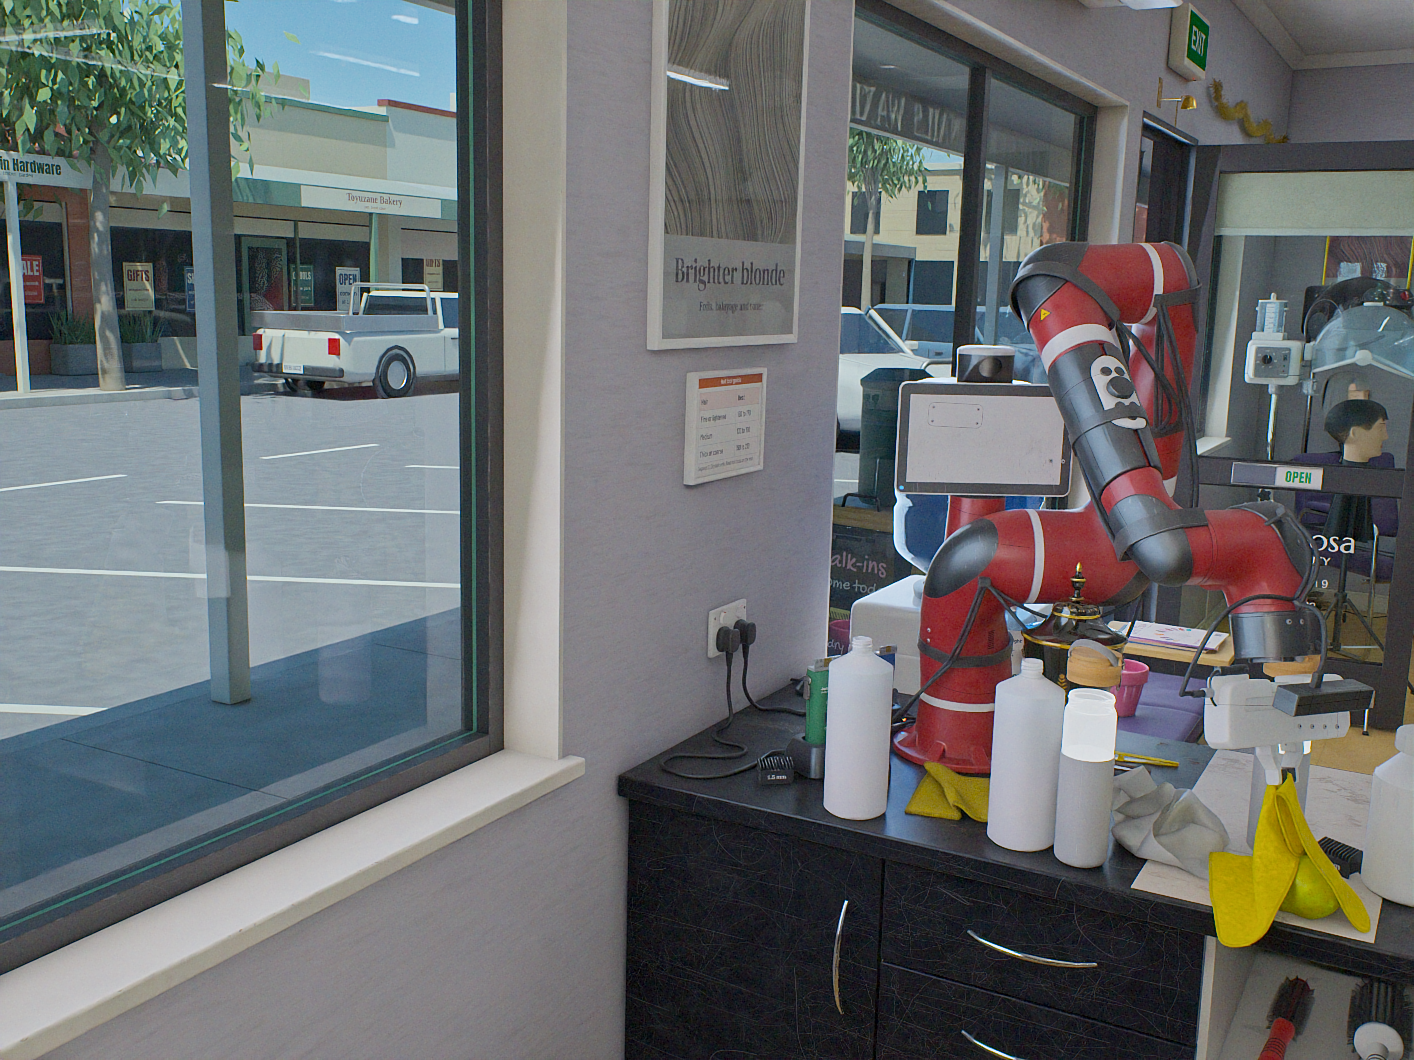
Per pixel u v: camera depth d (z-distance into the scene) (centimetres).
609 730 195.0
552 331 175.0
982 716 204.0
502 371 179.6
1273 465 507.5
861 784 181.3
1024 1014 174.8
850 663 180.4
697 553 211.8
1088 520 193.9
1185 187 510.5
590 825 193.4
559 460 177.4
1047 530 192.9
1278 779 157.9
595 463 184.6
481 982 174.9
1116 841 178.2
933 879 178.2
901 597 256.6
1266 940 156.4
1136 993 167.3
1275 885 154.7
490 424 178.6
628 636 196.8
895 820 183.1
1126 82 407.7
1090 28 368.3
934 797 191.1
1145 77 427.1
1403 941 153.0
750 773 199.4
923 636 205.4
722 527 218.0
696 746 210.5
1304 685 153.6
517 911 180.1
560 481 177.9
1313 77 683.7
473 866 170.7
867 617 251.7
